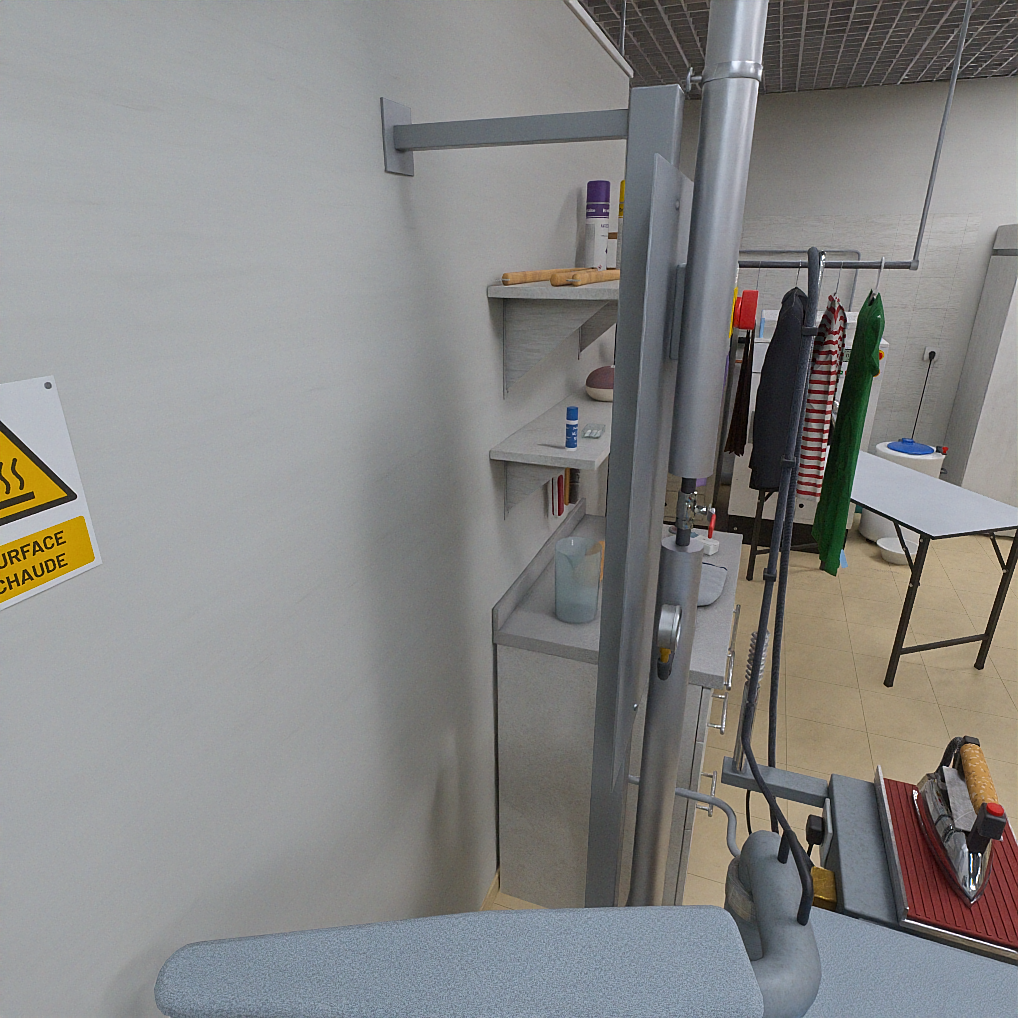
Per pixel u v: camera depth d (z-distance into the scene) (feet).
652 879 4.127
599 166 6.525
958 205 14.205
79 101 1.737
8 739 1.782
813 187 14.998
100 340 1.878
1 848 1.803
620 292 2.938
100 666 2.016
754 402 12.947
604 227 5.912
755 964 2.303
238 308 2.349
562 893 6.129
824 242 15.297
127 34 1.835
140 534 2.089
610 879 4.227
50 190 1.698
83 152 1.764
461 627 4.716
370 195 3.004
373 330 3.170
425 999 2.071
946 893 3.202
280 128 2.426
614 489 3.277
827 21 10.074
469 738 5.175
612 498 3.298
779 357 7.649
